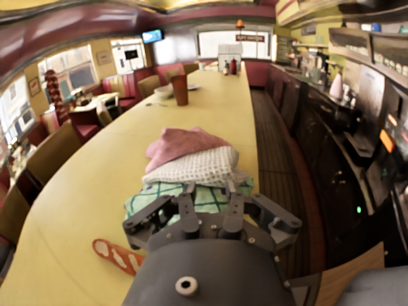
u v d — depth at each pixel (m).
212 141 0.301
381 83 0.233
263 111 2.732
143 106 0.767
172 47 3.915
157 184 0.240
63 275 0.102
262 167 1.535
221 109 0.620
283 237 0.074
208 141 0.293
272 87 3.030
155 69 4.557
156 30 3.460
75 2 0.582
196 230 0.074
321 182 1.008
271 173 1.449
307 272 0.583
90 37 1.916
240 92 0.821
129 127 0.566
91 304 0.075
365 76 0.420
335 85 0.846
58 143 0.597
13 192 0.209
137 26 3.137
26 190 1.072
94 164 0.387
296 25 1.864
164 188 0.226
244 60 3.650
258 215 0.121
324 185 0.948
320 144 1.115
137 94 2.669
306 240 0.809
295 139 1.892
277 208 0.098
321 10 0.634
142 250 0.194
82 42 1.795
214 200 0.196
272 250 0.061
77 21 1.243
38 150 0.459
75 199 0.276
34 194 1.257
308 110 1.398
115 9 1.745
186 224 0.080
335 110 0.848
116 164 0.380
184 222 0.082
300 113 1.675
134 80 2.495
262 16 2.596
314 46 1.590
